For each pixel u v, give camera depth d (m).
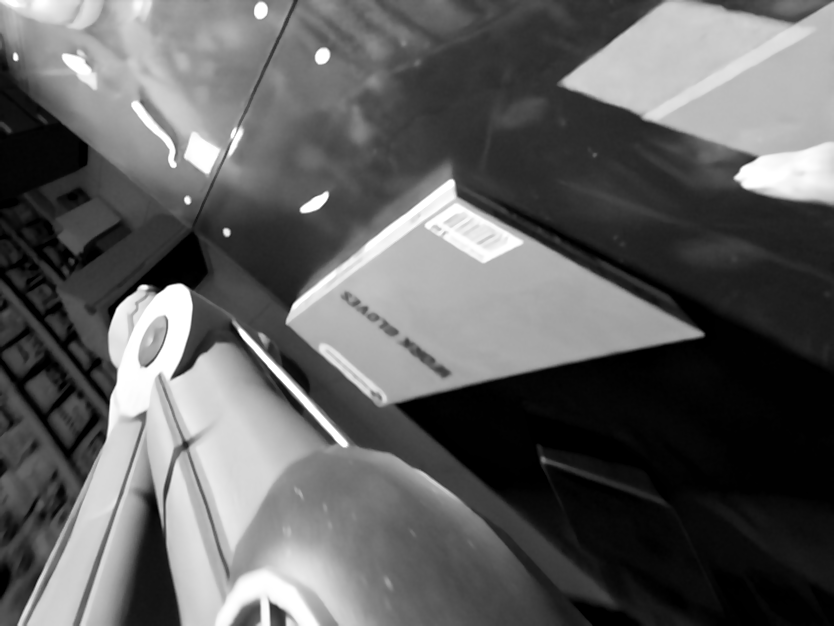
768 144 0.157
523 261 0.192
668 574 0.233
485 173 0.216
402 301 0.250
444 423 0.326
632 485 0.224
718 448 0.215
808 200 0.139
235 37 0.279
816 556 0.215
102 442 2.232
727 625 0.260
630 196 0.185
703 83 0.158
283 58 0.261
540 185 0.203
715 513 0.232
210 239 0.429
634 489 0.222
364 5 0.215
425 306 0.241
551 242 0.191
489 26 0.186
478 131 0.208
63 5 0.306
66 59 0.410
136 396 0.064
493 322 0.218
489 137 0.207
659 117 0.168
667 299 0.183
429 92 0.214
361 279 0.264
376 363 0.294
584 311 0.187
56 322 2.667
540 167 0.200
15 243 3.100
